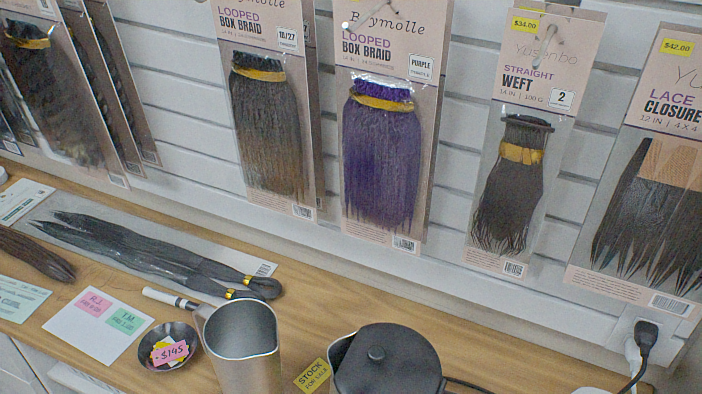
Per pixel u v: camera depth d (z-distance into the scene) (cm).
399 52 62.2
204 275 101.1
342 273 103.5
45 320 95.6
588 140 64.8
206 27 78.7
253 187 87.1
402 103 64.2
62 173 124.6
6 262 105.7
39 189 121.9
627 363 86.7
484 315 93.9
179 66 85.7
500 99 60.6
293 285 101.8
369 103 65.8
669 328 75.9
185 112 91.6
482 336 93.6
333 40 71.2
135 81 92.2
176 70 86.5
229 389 76.6
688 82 52.2
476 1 60.5
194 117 92.8
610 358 87.6
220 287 98.8
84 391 108.2
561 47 54.2
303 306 98.2
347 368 69.0
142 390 85.7
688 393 85.1
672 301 68.8
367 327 73.9
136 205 118.3
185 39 82.2
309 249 103.3
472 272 86.9
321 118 80.0
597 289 72.7
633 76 59.1
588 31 52.2
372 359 67.9
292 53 68.6
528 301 84.8
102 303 98.2
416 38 60.2
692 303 67.7
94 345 91.7
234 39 71.1
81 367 89.3
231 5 67.9
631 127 57.2
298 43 67.3
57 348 91.4
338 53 65.7
